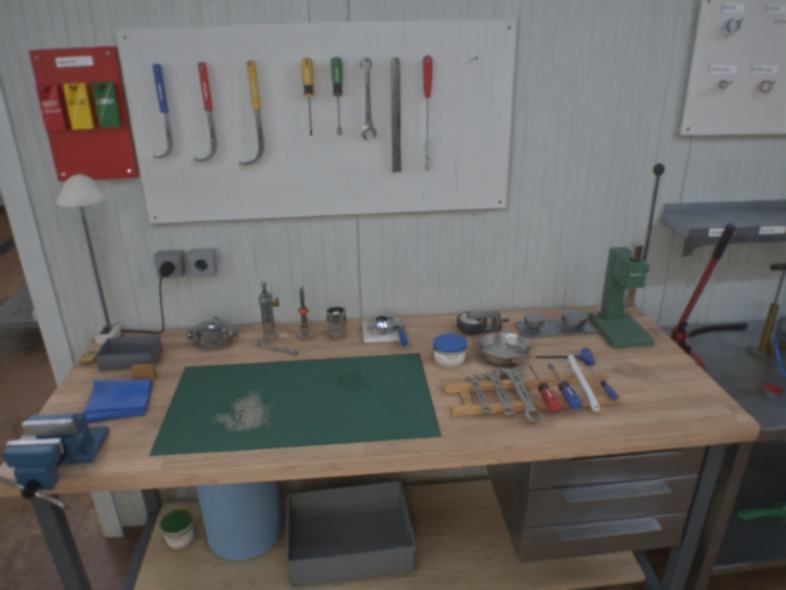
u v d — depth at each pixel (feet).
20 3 4.986
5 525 7.673
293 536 6.670
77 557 4.882
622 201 6.264
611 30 5.541
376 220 6.106
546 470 4.820
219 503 6.055
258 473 4.400
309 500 6.828
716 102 5.836
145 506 6.994
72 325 6.279
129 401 5.047
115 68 5.215
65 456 4.363
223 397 5.167
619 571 6.162
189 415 4.935
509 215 6.215
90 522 7.737
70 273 6.038
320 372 5.513
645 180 6.189
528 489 4.926
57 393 5.261
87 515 7.850
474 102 5.633
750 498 6.863
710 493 5.109
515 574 6.169
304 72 5.272
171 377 5.485
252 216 5.895
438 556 6.405
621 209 6.301
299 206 5.897
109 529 7.453
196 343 5.983
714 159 6.167
